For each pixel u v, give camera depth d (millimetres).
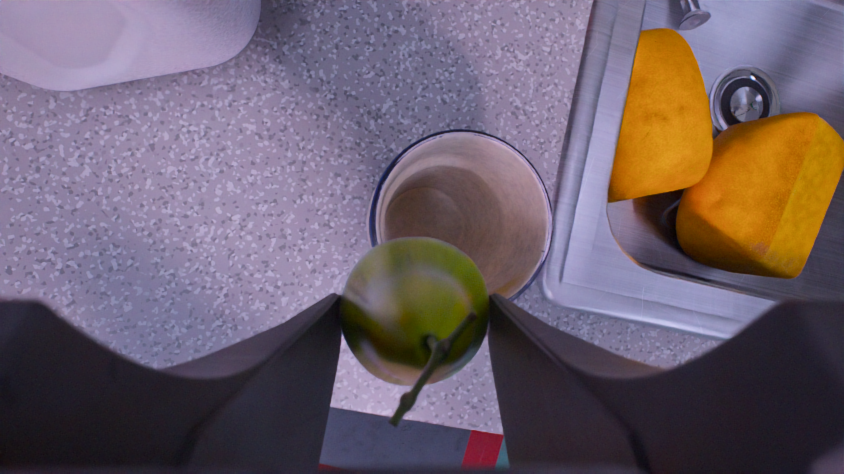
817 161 469
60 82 261
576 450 75
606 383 66
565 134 343
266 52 310
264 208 309
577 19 345
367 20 321
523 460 108
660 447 53
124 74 269
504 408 126
